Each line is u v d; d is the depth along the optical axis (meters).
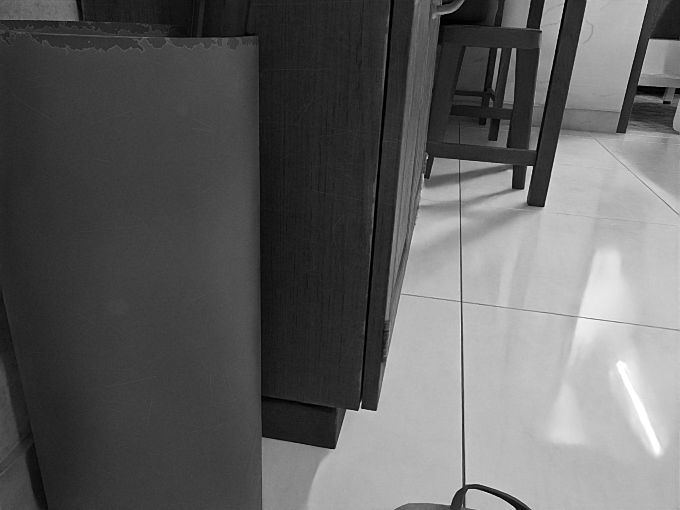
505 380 0.817
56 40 0.292
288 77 0.502
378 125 0.503
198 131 0.339
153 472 0.415
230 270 0.395
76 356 0.371
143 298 0.359
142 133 0.320
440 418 0.734
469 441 0.697
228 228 0.382
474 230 1.382
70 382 0.381
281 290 0.588
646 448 0.701
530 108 1.653
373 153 0.514
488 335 0.930
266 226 0.563
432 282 1.103
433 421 0.727
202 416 0.418
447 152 1.577
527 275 1.155
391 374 0.817
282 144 0.527
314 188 0.538
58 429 0.404
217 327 0.400
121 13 0.508
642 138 2.605
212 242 0.373
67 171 0.320
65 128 0.310
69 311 0.357
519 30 1.596
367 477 0.635
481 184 1.763
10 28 0.408
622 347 0.916
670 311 1.040
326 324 0.594
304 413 0.658
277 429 0.676
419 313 0.987
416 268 1.160
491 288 1.092
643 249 1.320
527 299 1.056
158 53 0.309
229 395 0.433
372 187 0.526
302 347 0.611
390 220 0.538
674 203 1.674
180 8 0.497
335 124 0.510
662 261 1.258
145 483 0.418
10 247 0.354
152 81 0.312
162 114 0.322
